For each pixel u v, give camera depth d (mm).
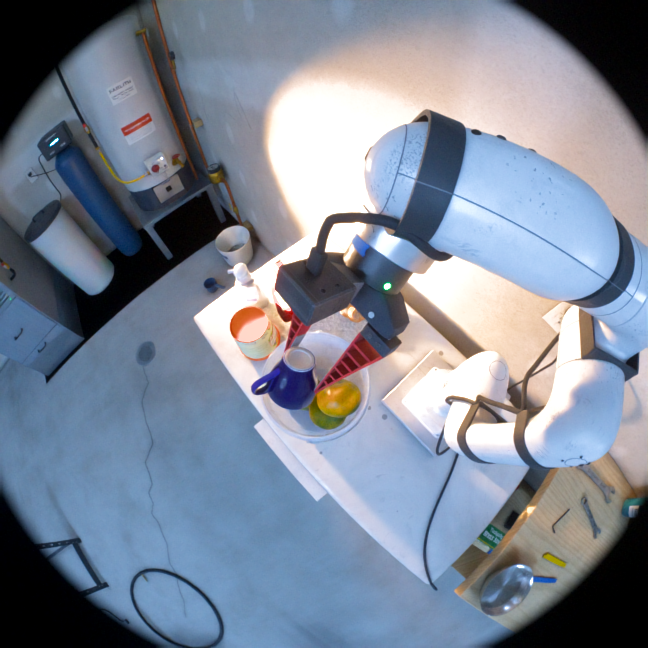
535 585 325
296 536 1123
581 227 93
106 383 1493
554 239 102
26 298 1086
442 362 650
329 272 192
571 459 154
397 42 338
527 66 218
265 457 1319
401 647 738
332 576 1012
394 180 130
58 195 1318
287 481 1261
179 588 922
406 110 454
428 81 368
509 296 562
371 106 508
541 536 393
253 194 1443
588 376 163
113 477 1212
